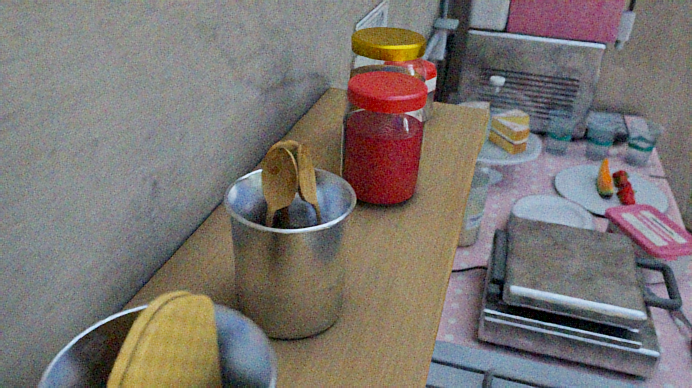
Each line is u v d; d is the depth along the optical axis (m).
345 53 0.817
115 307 0.386
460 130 0.659
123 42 0.346
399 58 0.529
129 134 0.368
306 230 0.323
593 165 1.689
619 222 1.257
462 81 1.826
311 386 0.338
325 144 0.614
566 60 1.714
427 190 0.539
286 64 0.607
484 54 1.770
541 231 1.130
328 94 0.738
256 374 0.257
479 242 1.330
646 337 0.988
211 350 0.239
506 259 1.075
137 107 0.371
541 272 1.018
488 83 1.807
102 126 0.341
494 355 0.921
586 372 1.006
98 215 0.352
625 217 1.280
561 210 1.358
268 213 0.347
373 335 0.376
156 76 0.385
